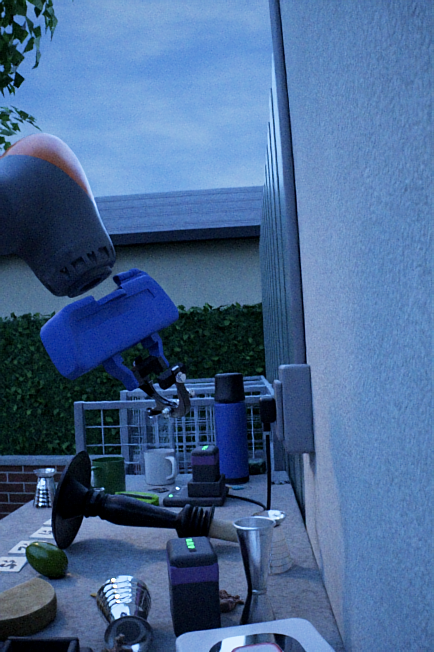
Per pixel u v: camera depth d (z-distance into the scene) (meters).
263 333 3.546
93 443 3.550
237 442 1.344
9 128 7.465
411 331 0.287
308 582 0.706
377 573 0.381
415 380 0.283
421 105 0.244
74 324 0.634
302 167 0.753
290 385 0.795
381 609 0.366
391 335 0.330
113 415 3.556
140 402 1.541
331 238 0.542
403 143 0.279
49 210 0.650
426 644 0.259
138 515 0.863
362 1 0.332
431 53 0.223
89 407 1.548
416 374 0.281
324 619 0.592
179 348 3.565
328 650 0.455
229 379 1.358
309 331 0.787
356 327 0.439
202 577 0.568
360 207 0.397
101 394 3.572
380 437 0.368
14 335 3.638
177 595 0.563
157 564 0.804
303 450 0.786
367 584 0.417
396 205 0.302
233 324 3.556
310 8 0.556
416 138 0.256
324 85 0.514
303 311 0.856
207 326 3.565
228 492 1.234
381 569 0.368
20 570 0.778
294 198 0.865
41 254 0.661
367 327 0.398
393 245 0.314
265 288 2.799
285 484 1.308
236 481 1.334
